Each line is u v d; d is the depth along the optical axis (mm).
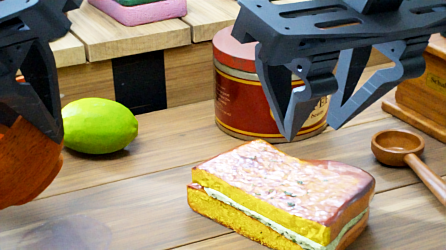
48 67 513
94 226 677
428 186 703
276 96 546
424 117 809
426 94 798
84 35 831
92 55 819
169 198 711
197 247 651
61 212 695
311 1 500
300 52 483
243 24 485
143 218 686
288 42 470
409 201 703
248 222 649
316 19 484
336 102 586
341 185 645
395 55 544
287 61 483
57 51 802
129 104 871
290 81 547
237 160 671
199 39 862
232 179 650
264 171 662
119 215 690
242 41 489
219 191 659
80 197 714
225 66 769
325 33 473
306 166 669
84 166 759
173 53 861
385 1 501
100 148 754
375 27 491
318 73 506
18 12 438
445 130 786
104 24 856
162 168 755
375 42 516
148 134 810
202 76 890
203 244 654
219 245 652
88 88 841
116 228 674
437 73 776
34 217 689
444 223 675
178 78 879
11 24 486
